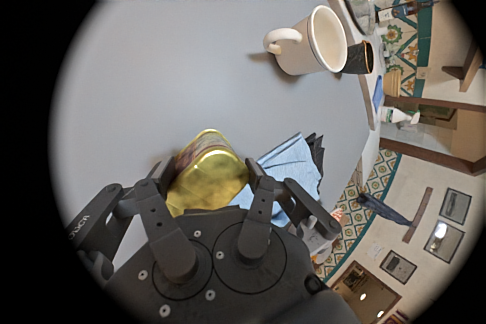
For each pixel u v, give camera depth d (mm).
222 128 163
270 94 191
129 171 102
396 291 641
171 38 94
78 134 58
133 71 82
